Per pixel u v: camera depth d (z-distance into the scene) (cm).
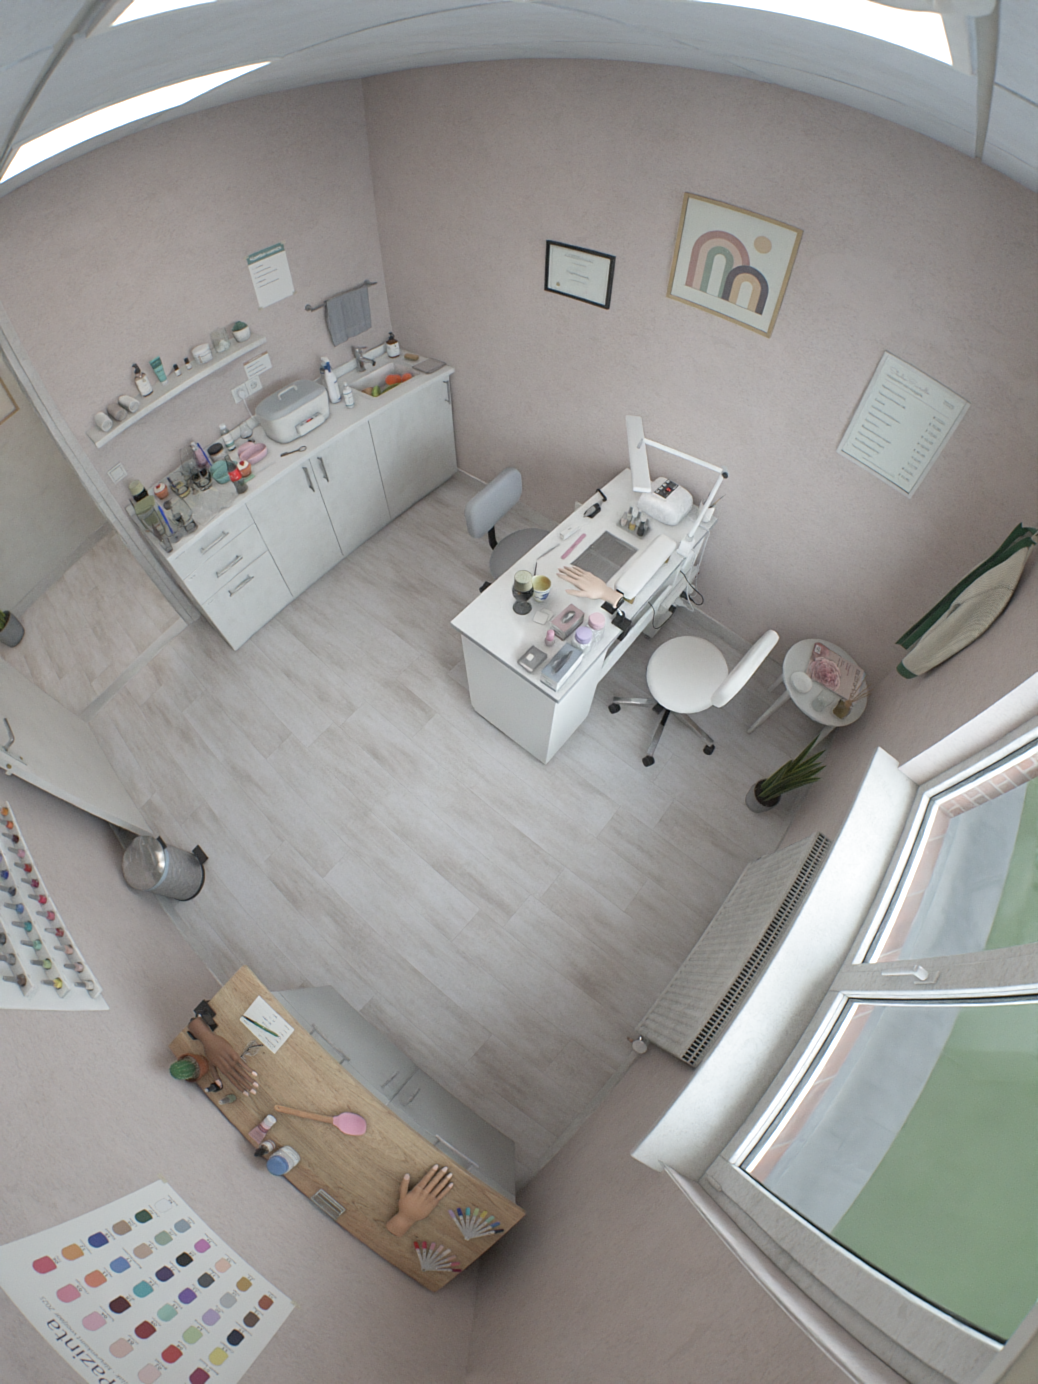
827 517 188.6
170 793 236.2
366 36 48.3
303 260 195.9
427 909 216.9
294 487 236.9
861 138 76.2
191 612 280.5
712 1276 51.3
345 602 293.1
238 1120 109.1
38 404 140.1
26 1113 52.9
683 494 216.4
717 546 242.1
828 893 131.2
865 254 105.8
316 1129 110.6
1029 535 110.0
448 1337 69.0
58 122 31.1
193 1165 81.1
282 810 235.4
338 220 191.9
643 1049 168.5
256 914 211.4
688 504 217.1
